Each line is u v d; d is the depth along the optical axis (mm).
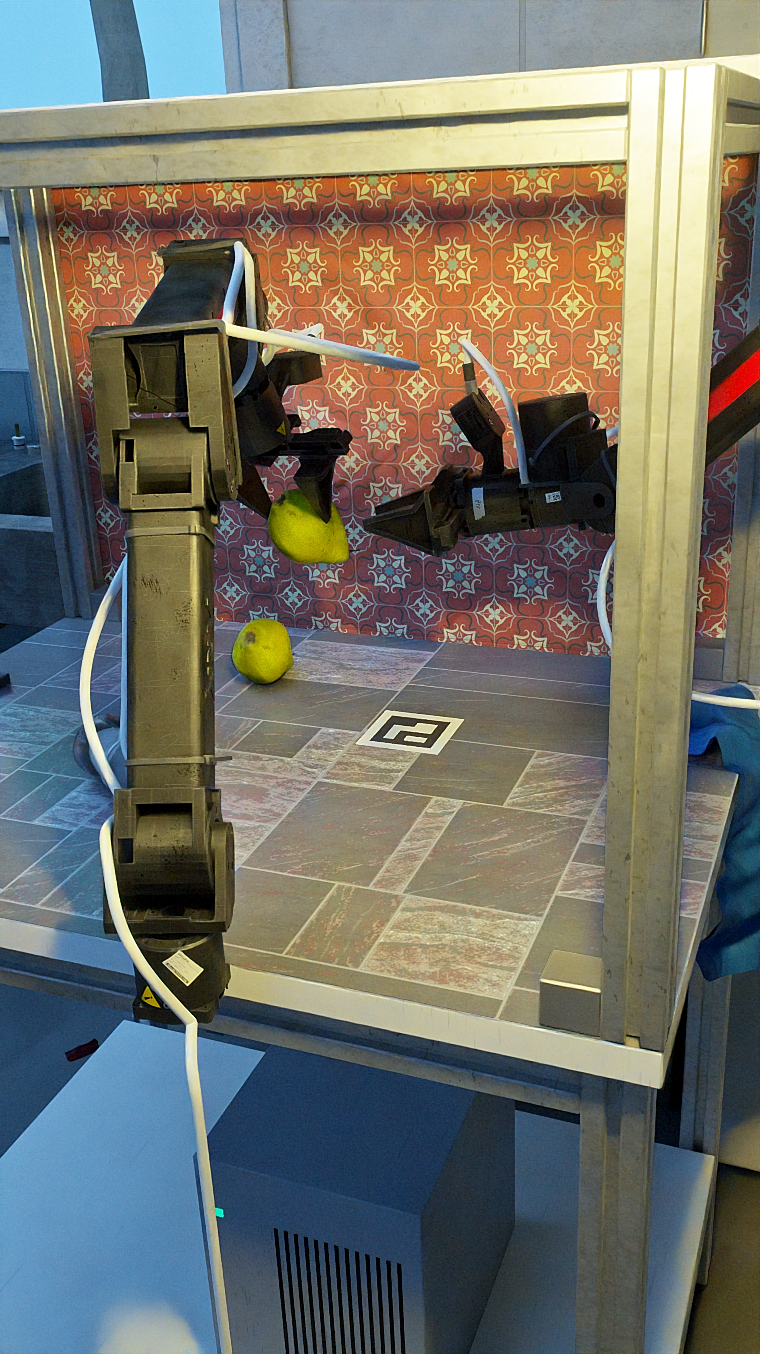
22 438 2449
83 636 1533
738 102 654
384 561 1450
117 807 807
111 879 787
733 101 636
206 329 816
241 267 890
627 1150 830
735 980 1648
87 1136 1604
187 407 850
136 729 817
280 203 1336
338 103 636
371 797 1110
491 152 617
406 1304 1117
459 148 622
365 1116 1186
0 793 1150
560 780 1124
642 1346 936
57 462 1529
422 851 1019
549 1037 807
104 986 963
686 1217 1440
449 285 1303
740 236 1185
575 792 1102
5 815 1109
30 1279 1401
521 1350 1290
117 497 850
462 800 1097
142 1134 1602
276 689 1350
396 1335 1137
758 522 1247
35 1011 2230
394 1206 1083
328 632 1508
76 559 1562
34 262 1427
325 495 1173
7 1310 1364
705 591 1324
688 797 1084
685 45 1853
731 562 1263
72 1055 2103
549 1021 804
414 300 1322
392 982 858
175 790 807
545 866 989
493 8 1929
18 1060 2108
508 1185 1383
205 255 986
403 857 1012
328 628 1511
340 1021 881
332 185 1309
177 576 827
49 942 946
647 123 587
